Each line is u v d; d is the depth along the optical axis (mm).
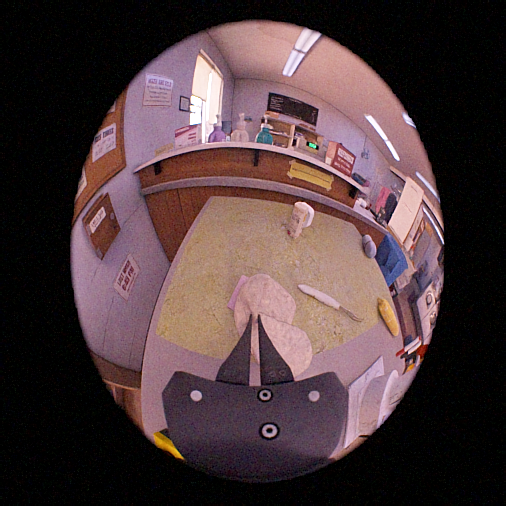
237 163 546
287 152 456
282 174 581
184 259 282
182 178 566
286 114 2266
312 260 338
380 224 691
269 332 174
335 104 1526
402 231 752
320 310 238
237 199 527
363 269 343
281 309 204
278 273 296
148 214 683
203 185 586
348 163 433
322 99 1660
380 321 198
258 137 593
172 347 148
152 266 792
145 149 428
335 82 648
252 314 158
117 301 316
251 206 496
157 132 475
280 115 2327
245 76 1390
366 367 124
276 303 206
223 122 1868
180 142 404
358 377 114
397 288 857
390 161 1708
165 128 548
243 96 1932
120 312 326
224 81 1124
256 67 984
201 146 423
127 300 427
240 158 529
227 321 208
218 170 564
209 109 1241
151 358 113
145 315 624
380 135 1084
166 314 184
